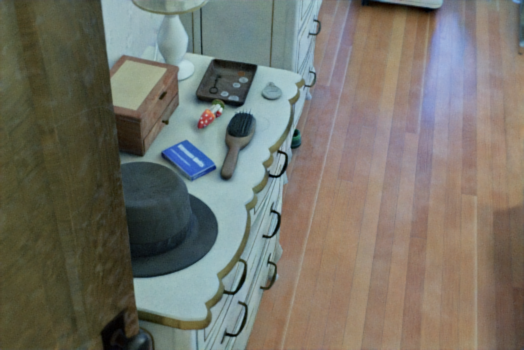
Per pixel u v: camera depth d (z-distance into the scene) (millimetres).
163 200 1431
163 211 1429
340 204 2765
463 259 2589
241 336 1947
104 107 968
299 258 2558
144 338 1191
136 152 1701
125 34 2077
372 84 3348
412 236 2660
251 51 2492
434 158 2985
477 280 2521
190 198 1609
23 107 857
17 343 1008
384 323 2371
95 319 1149
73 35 867
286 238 2625
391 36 3659
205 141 1763
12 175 874
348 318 2379
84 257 1060
